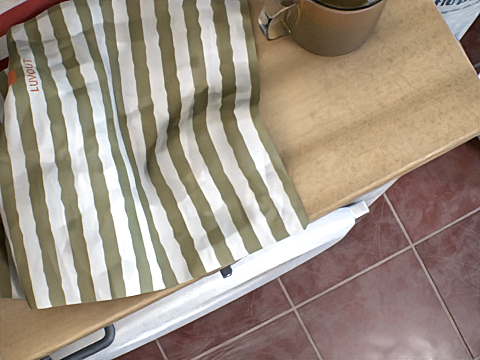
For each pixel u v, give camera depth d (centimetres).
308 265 157.3
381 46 70.7
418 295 156.3
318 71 70.3
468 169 160.6
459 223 158.8
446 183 160.1
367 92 70.0
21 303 66.8
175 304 87.4
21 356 66.0
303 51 70.6
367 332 155.1
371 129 69.4
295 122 69.5
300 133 69.3
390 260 157.5
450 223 158.9
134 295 66.9
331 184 68.6
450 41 70.9
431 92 70.0
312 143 69.2
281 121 69.5
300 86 70.0
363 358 154.2
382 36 70.9
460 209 159.2
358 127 69.5
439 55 70.6
